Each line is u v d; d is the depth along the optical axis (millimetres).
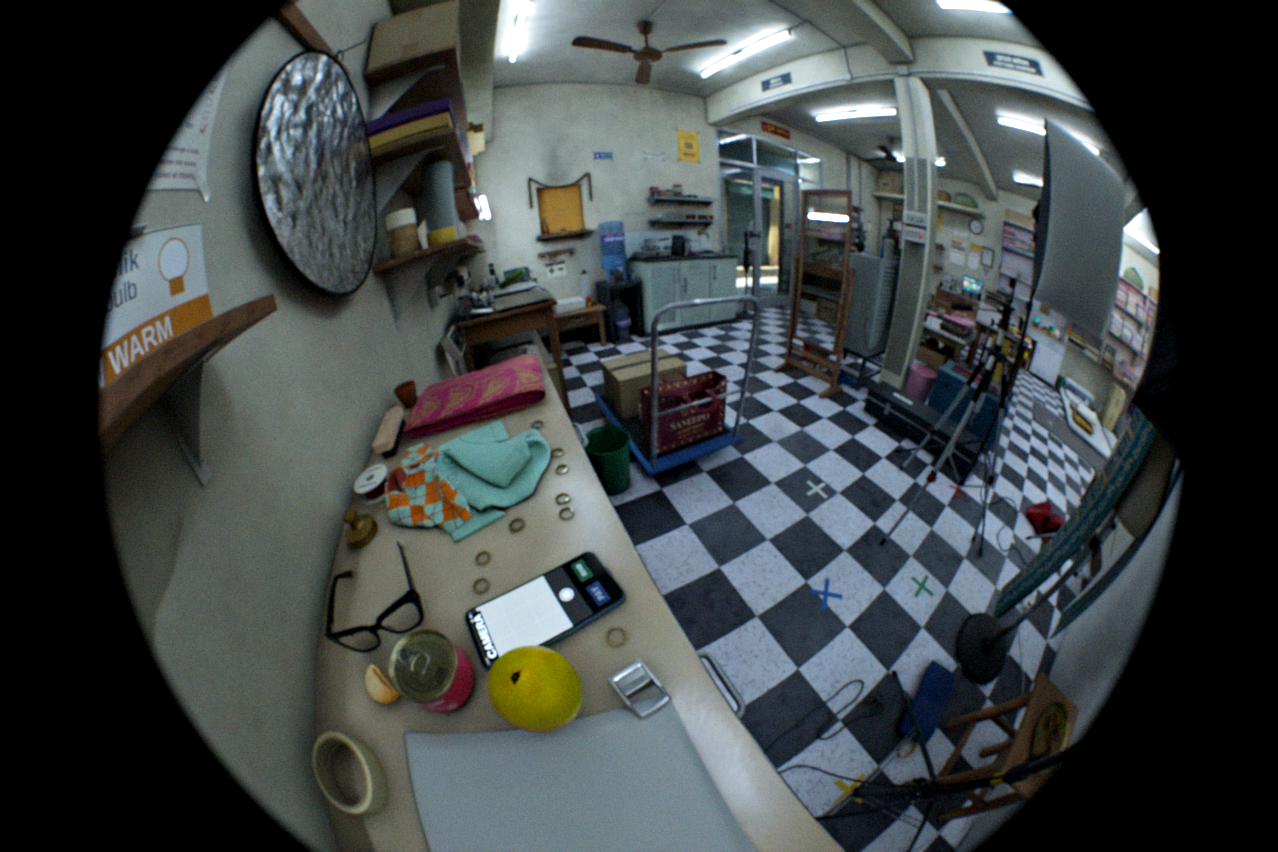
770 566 1090
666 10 919
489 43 659
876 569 968
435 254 762
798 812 83
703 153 2941
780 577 1041
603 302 3236
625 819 99
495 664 169
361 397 520
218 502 102
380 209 602
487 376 692
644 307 3234
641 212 3085
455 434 559
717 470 1589
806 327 2214
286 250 213
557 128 2259
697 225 3410
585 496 413
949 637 603
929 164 1048
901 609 788
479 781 113
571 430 548
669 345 3165
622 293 3482
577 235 2953
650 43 1387
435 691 157
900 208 4061
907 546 1012
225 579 78
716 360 2781
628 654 235
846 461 1538
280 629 127
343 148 297
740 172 4107
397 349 784
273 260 210
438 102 455
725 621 925
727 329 3551
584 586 290
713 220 3249
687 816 99
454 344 1239
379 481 400
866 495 1310
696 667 220
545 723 142
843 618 839
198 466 79
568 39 1221
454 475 430
